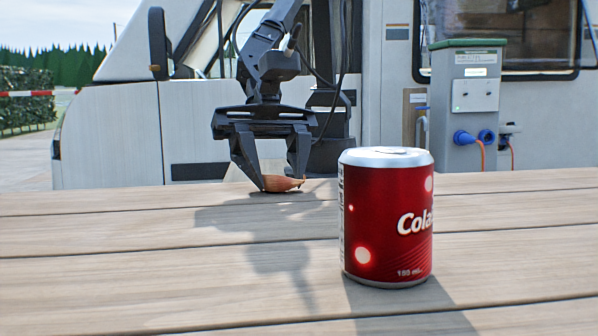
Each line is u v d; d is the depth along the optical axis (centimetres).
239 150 60.9
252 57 66.5
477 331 24.9
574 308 27.1
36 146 787.8
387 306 27.9
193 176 252.3
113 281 32.5
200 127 250.3
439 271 33.1
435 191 58.5
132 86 243.1
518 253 36.4
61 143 242.6
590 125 263.1
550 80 255.2
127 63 241.2
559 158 263.4
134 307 28.5
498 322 25.8
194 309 28.0
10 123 971.7
